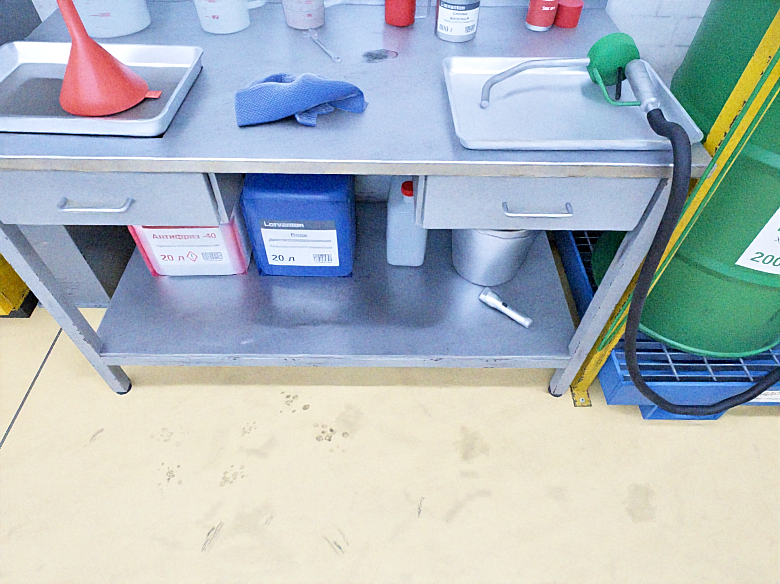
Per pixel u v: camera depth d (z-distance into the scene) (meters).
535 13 1.177
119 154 0.849
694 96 1.079
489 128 0.918
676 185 0.838
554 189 0.912
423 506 1.304
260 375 1.550
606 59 0.968
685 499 1.327
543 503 1.314
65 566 1.199
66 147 0.860
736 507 1.316
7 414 1.451
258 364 1.376
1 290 1.552
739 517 1.299
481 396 1.515
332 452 1.394
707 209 1.121
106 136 0.883
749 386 1.328
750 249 1.110
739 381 1.363
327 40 1.152
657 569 1.217
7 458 1.367
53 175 0.885
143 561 1.209
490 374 1.566
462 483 1.344
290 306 1.458
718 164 0.899
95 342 1.325
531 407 1.494
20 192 0.913
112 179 0.892
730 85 0.987
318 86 0.907
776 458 1.405
